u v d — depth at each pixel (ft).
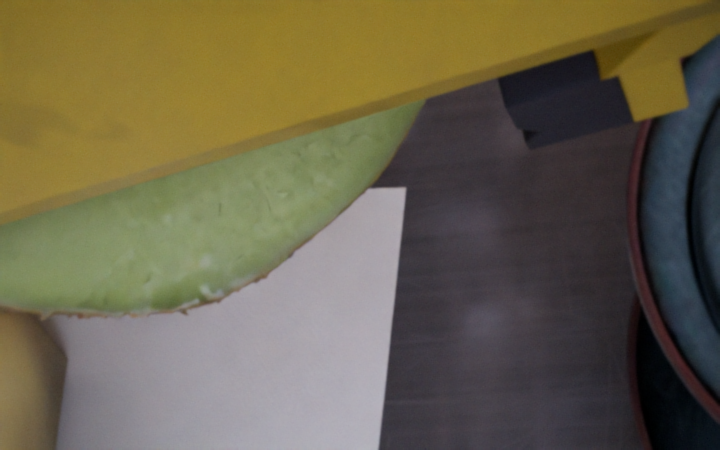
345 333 1.012
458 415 0.969
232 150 0.349
